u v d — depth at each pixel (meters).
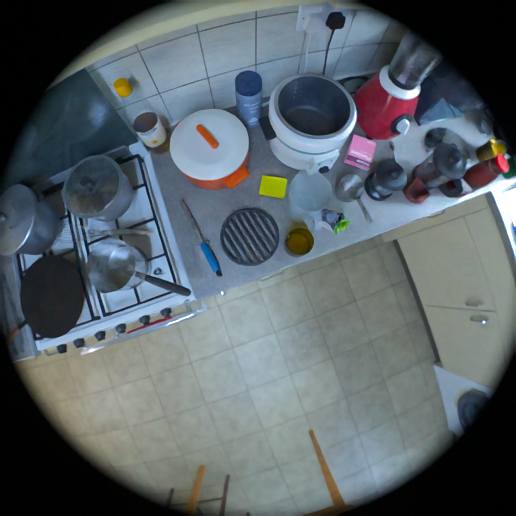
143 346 1.540
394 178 0.658
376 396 1.528
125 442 1.445
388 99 0.629
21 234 0.562
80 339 0.745
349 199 0.712
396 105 0.632
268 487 1.428
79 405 1.468
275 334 1.571
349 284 1.625
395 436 1.490
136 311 0.708
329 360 1.556
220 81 0.672
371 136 0.756
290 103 0.704
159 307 0.711
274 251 0.705
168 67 0.563
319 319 1.590
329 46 0.657
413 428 1.498
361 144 0.748
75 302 0.665
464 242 1.005
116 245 0.671
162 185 0.743
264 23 0.526
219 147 0.629
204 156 0.625
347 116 0.622
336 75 0.798
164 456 1.442
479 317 1.027
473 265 0.990
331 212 0.683
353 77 0.805
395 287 1.629
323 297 1.610
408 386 1.540
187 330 1.561
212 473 1.435
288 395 1.520
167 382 1.513
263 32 0.552
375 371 1.551
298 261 0.721
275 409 1.506
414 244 1.366
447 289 1.205
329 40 0.611
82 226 0.642
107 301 0.716
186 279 0.724
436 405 1.522
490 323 0.963
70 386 1.484
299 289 1.613
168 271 0.733
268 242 0.708
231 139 0.634
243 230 0.729
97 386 1.493
